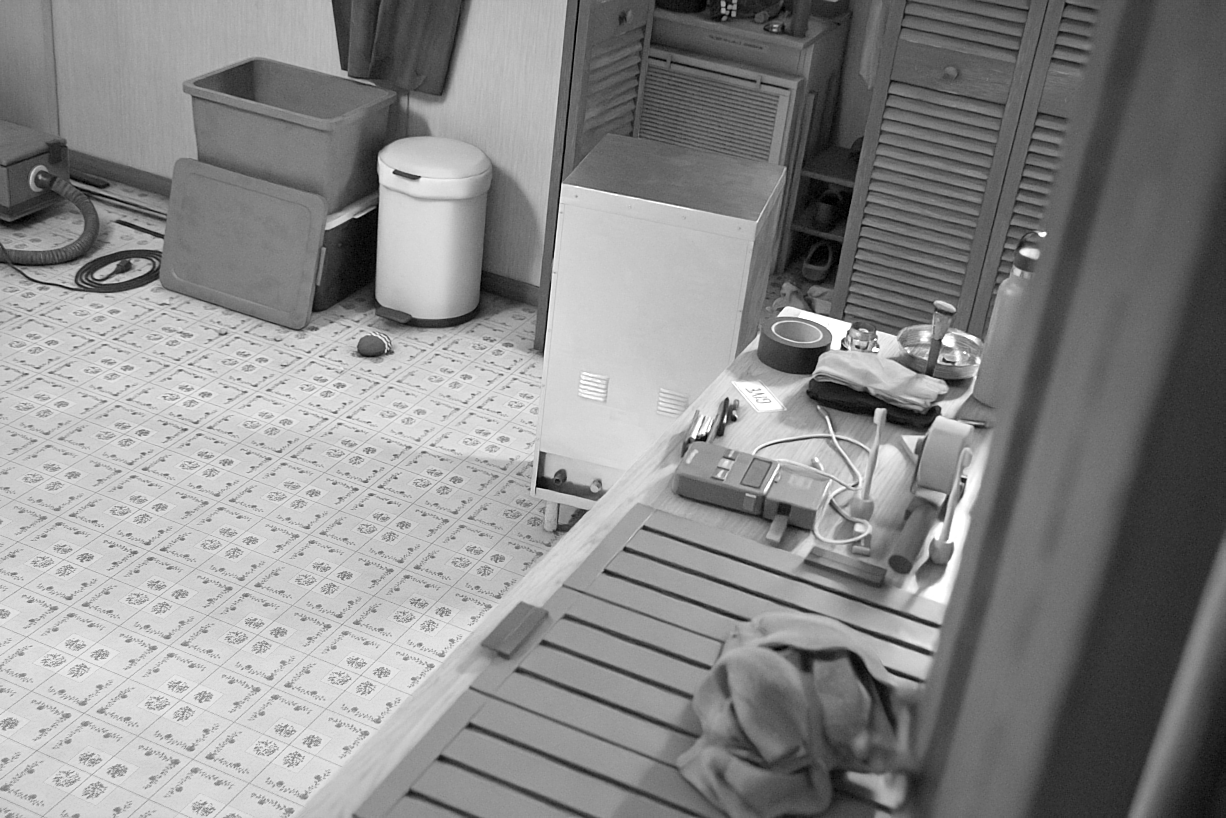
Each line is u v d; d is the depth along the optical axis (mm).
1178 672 502
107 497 3403
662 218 3051
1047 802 534
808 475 2203
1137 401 477
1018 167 3813
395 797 1589
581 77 3848
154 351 4006
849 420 2426
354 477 3582
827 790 1622
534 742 1683
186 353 4016
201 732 2786
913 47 3806
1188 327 452
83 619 3029
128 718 2798
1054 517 621
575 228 3108
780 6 4641
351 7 4324
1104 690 511
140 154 4882
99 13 4735
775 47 4589
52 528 3281
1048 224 780
